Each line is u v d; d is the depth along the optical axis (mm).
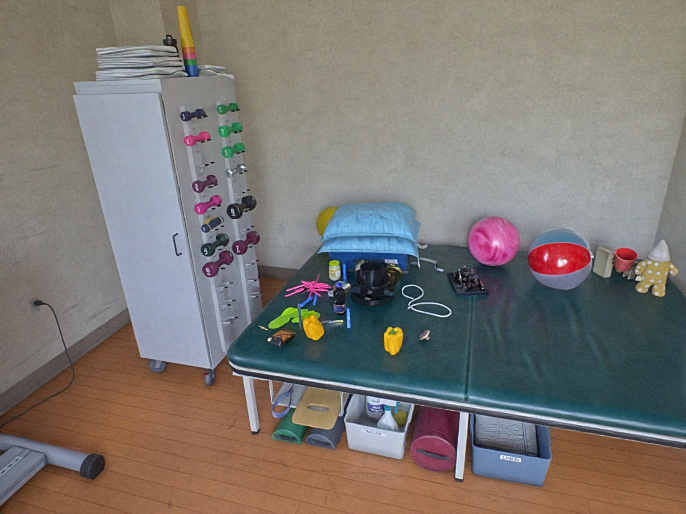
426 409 2041
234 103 2364
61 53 2570
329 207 3095
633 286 2382
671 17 2423
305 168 3361
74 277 2770
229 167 2418
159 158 2004
